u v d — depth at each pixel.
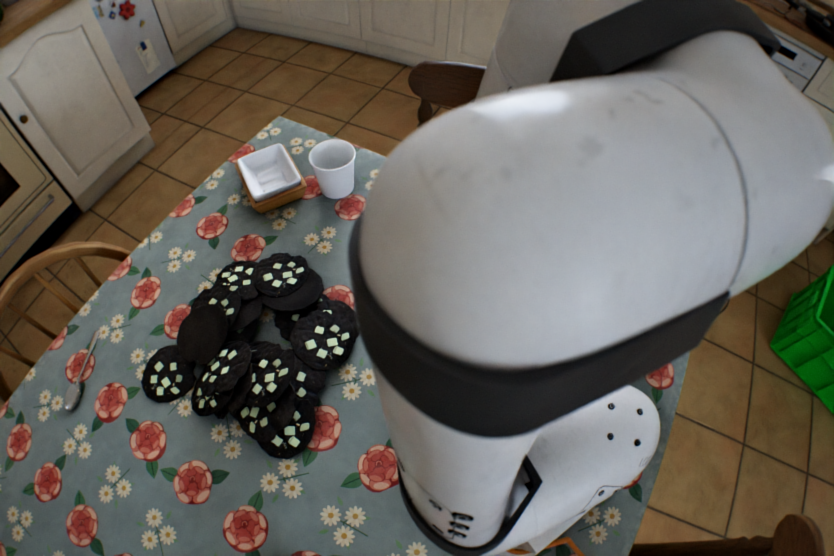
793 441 1.187
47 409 0.504
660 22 0.106
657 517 1.094
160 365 0.545
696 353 1.378
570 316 0.077
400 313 0.090
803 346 1.258
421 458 0.124
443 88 0.808
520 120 0.081
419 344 0.087
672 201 0.077
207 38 2.389
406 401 0.107
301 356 0.544
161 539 0.431
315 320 0.573
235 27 2.548
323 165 0.710
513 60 0.165
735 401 1.279
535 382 0.079
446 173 0.079
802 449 1.168
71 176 1.492
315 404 0.520
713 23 0.099
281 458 0.495
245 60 2.303
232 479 0.478
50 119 1.289
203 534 0.440
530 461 0.210
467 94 0.799
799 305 1.396
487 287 0.076
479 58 1.964
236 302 0.567
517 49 0.159
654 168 0.077
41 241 1.515
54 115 1.298
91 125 1.478
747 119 0.086
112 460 0.477
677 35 0.103
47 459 0.466
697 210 0.079
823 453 1.152
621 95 0.086
